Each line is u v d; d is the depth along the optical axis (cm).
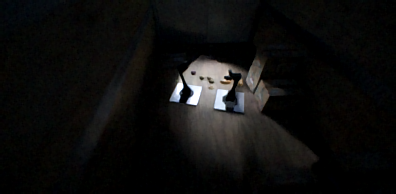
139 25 174.5
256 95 189.3
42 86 55.2
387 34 98.2
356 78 117.7
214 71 236.4
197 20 266.7
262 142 150.7
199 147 147.0
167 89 206.6
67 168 63.1
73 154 66.6
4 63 44.2
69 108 67.0
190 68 242.2
